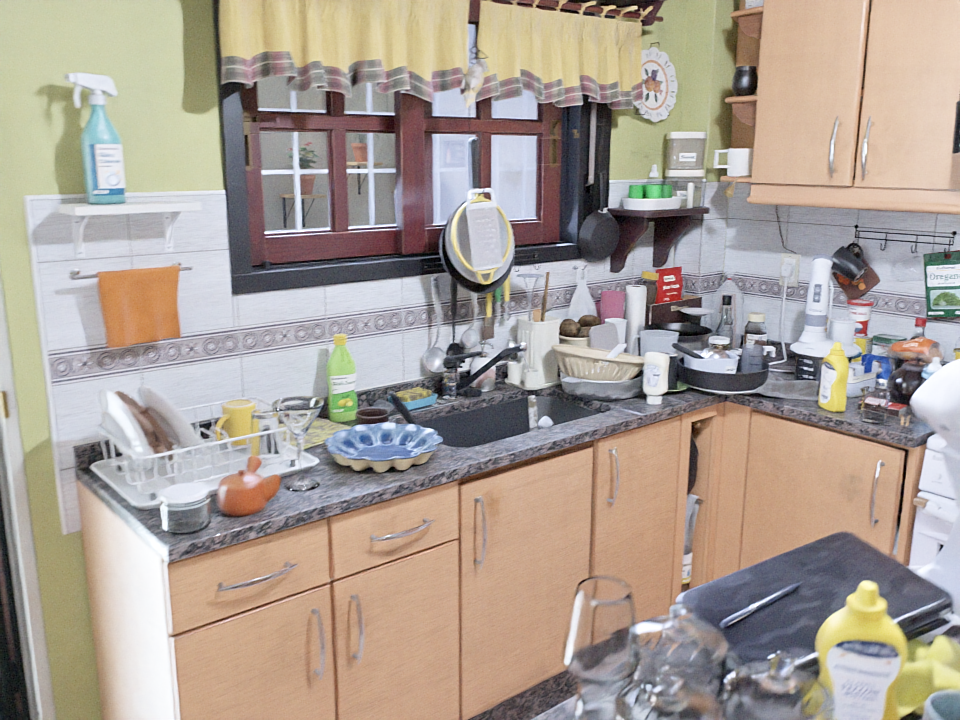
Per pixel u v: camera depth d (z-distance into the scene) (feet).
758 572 4.268
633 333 9.920
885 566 4.080
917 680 3.568
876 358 9.038
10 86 6.014
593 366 9.140
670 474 8.597
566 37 8.583
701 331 9.865
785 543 8.627
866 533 7.906
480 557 7.136
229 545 5.597
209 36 6.810
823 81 8.543
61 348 6.504
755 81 9.457
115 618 6.449
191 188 6.932
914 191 8.106
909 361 8.737
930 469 7.524
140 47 6.503
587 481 7.819
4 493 6.587
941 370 4.147
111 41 6.370
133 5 6.421
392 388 8.412
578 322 9.599
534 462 7.377
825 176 8.664
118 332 6.503
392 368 8.454
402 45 7.362
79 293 6.515
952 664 3.678
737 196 10.614
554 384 9.049
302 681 6.227
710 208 10.527
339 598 6.304
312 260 7.962
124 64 6.454
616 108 9.246
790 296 10.267
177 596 5.499
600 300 10.164
